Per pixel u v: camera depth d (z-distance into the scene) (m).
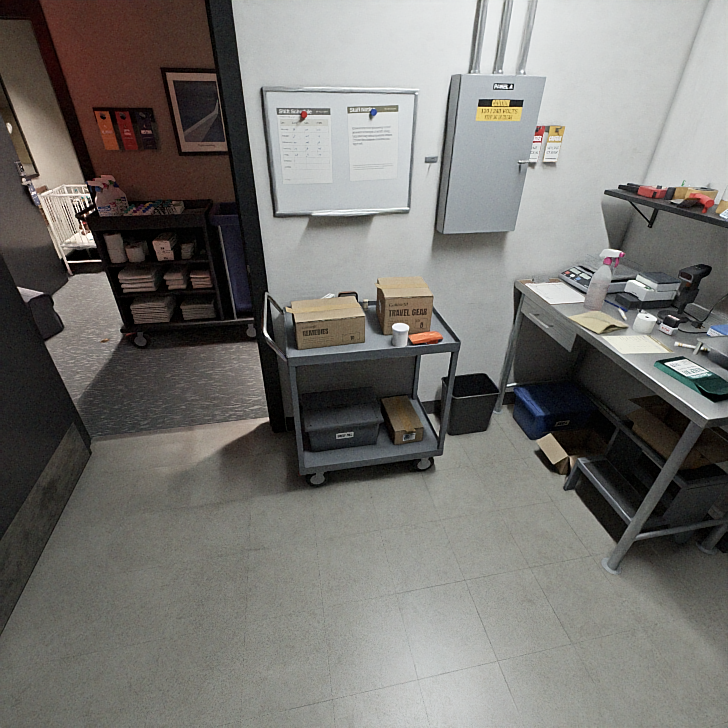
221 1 1.400
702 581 1.738
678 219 1.915
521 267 2.211
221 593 1.674
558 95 1.781
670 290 1.880
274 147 1.673
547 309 1.981
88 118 2.857
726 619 1.610
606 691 1.408
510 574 1.755
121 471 2.219
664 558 1.825
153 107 2.893
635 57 1.757
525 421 2.476
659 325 1.783
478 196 1.846
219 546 1.851
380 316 1.922
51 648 1.500
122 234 3.234
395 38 1.562
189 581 1.715
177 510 2.012
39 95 4.621
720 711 1.364
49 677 1.425
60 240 4.763
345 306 1.807
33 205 4.003
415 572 1.758
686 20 1.718
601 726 1.328
